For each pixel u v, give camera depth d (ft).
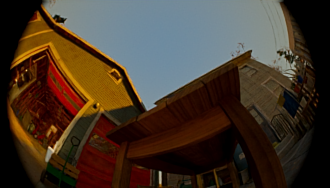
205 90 0.892
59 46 3.624
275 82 6.428
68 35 4.526
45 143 6.054
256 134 0.447
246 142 0.479
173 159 2.153
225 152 2.358
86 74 6.854
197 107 1.029
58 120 12.714
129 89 13.140
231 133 1.241
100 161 4.925
